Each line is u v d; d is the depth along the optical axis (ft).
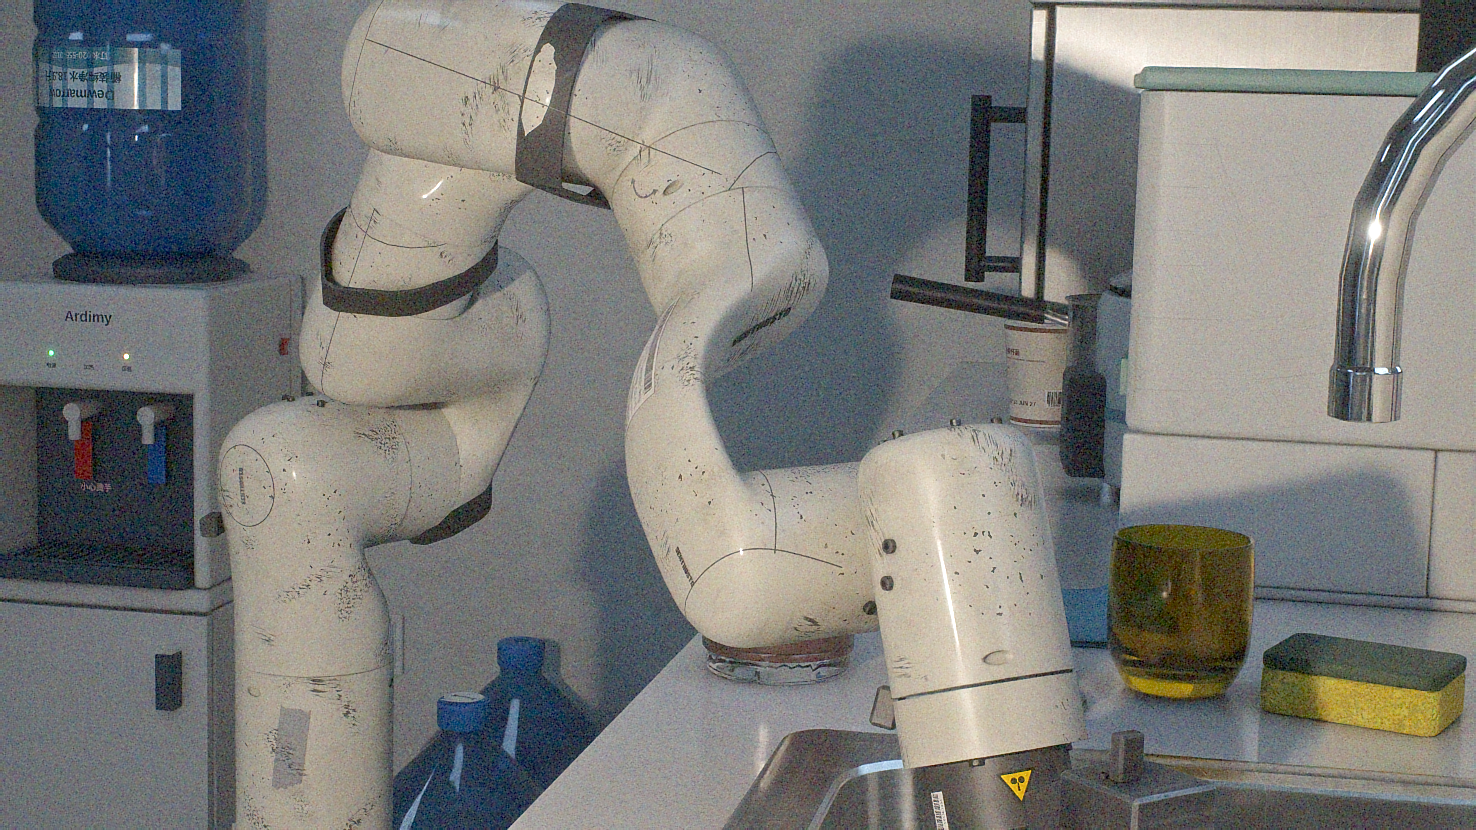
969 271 8.055
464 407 4.569
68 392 9.613
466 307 4.320
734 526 3.076
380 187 4.108
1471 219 4.736
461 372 4.350
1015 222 9.566
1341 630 4.643
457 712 8.560
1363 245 2.617
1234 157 4.829
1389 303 2.619
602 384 9.996
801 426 9.850
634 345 9.947
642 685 10.134
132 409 9.567
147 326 9.101
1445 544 4.829
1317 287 4.823
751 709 3.906
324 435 4.354
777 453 9.885
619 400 9.991
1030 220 7.900
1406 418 4.815
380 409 4.501
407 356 4.237
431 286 4.158
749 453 9.909
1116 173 7.818
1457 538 4.822
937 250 9.643
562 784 3.442
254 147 10.167
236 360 9.357
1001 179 9.555
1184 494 4.940
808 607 3.112
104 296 9.120
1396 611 4.841
